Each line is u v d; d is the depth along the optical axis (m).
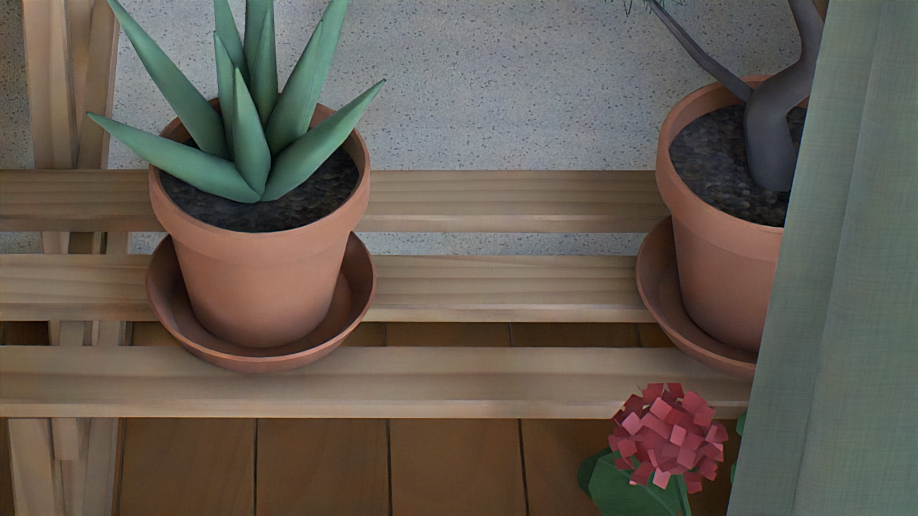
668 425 1.256
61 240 1.611
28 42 1.513
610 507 1.313
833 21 0.901
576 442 1.914
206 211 1.393
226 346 1.433
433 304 1.465
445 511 1.863
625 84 1.870
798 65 1.340
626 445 1.265
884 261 0.819
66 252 1.617
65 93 1.537
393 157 1.916
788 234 0.966
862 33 0.903
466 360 1.430
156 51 1.354
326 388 1.414
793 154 1.388
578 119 1.891
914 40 0.764
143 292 1.474
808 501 0.891
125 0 1.829
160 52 1.356
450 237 1.965
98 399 1.409
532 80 1.869
